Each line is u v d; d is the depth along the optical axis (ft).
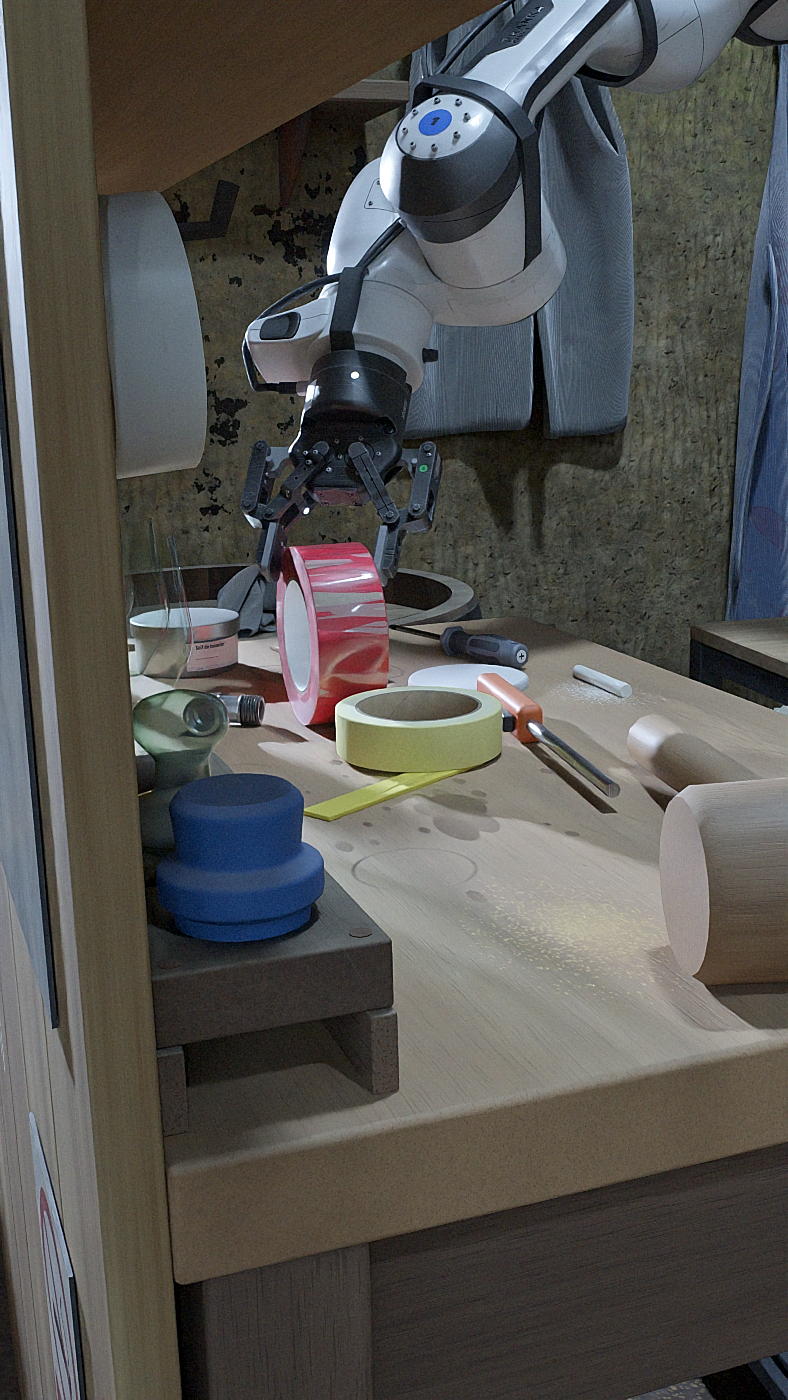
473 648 3.912
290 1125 1.607
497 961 2.024
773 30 3.934
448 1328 1.784
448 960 2.032
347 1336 1.665
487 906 2.224
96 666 1.389
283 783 1.705
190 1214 1.544
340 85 1.962
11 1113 3.020
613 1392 1.898
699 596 7.601
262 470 3.425
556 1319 1.839
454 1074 1.711
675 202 7.081
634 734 2.892
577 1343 1.859
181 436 1.568
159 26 1.577
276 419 6.615
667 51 3.471
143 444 1.560
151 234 1.506
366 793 2.775
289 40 1.668
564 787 2.813
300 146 6.061
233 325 6.462
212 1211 1.552
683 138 7.023
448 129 3.142
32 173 1.276
